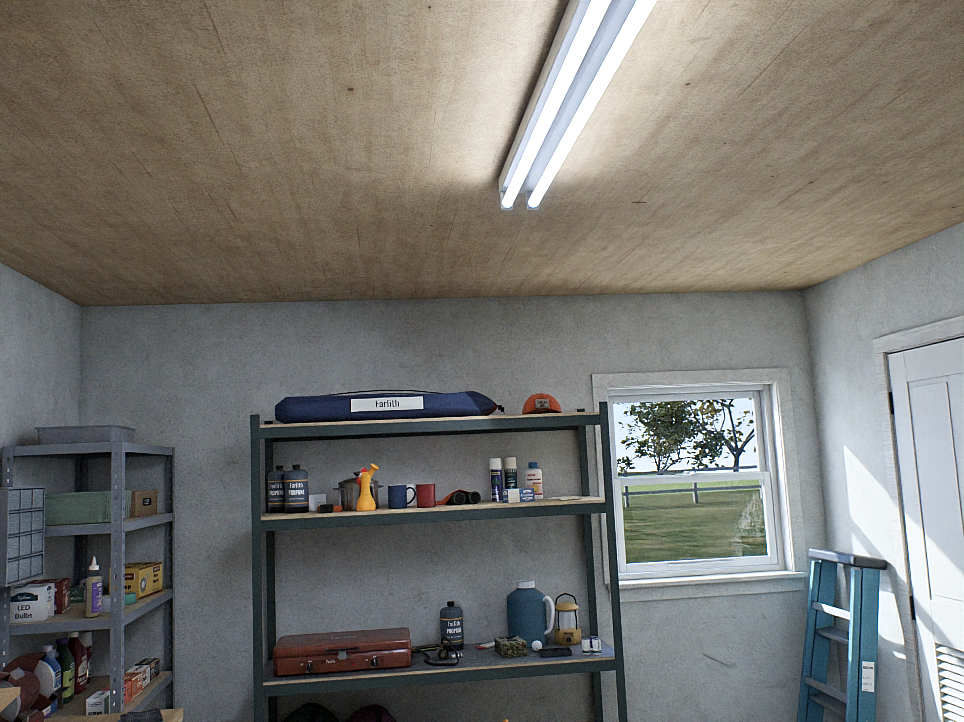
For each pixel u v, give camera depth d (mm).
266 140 2056
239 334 3939
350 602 3844
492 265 3446
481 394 3661
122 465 3049
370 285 3713
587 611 3958
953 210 2950
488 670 3431
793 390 4209
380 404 3547
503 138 2112
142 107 1843
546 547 3974
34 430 3310
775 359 4219
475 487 3972
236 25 1527
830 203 2798
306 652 3425
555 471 4024
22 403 3207
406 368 4006
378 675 3382
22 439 3197
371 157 2199
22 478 3186
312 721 3459
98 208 2506
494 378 4048
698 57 1731
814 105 1998
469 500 3683
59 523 3031
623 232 3038
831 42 1693
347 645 3446
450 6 1497
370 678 3376
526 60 1710
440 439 3982
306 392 3940
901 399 3501
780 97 1944
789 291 4273
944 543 3263
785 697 4012
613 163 2326
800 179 2537
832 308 4019
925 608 3387
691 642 3995
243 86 1766
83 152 2078
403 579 3883
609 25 1502
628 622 3973
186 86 1755
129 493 3361
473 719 3840
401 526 3912
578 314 4134
